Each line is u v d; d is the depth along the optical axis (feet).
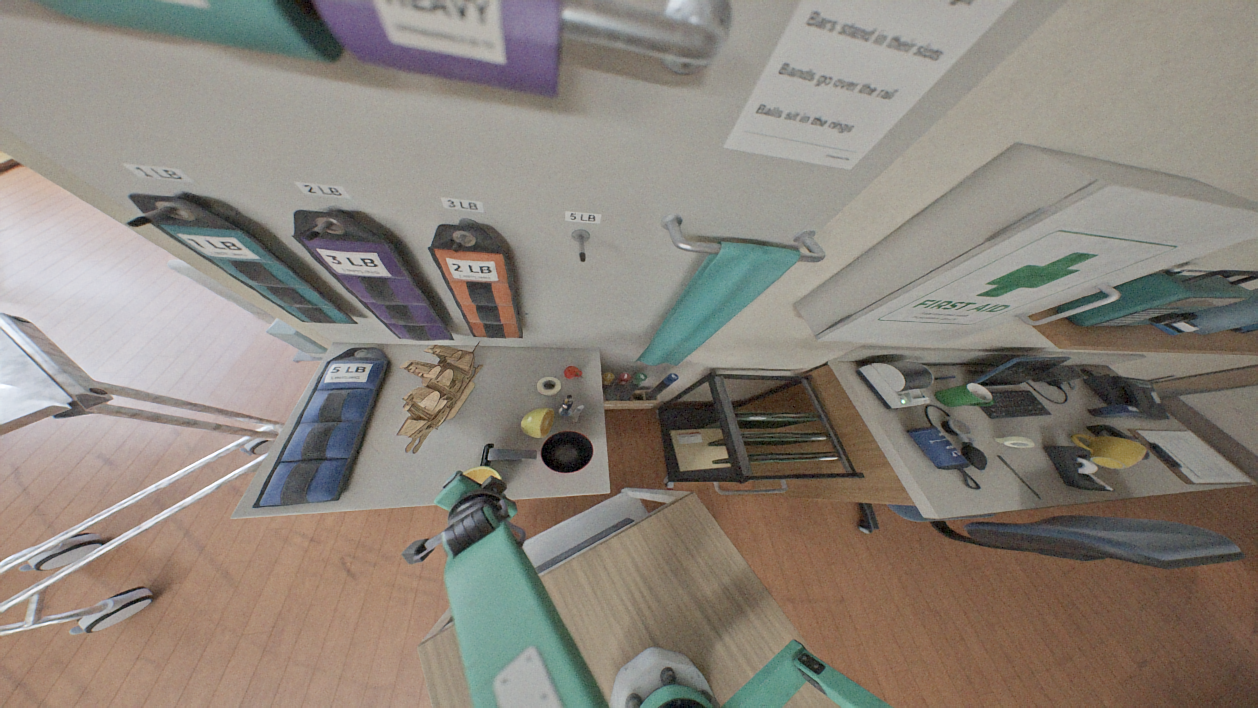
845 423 3.268
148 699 2.638
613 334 2.457
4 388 1.511
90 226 5.537
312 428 1.848
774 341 2.903
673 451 4.474
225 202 1.183
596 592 1.820
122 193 1.126
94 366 4.151
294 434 1.839
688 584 1.919
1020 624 4.119
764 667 1.583
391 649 3.045
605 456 2.128
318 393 2.008
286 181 1.118
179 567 3.144
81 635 2.784
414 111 0.934
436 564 3.494
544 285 1.795
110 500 3.365
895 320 1.811
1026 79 0.988
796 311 2.370
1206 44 0.928
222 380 4.315
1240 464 6.738
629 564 1.931
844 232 1.593
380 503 1.751
